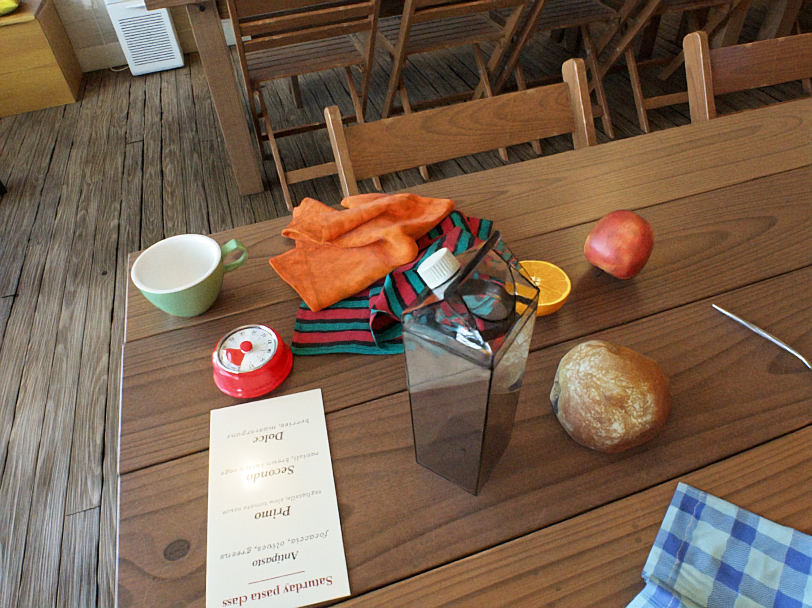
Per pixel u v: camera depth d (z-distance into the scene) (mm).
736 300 585
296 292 632
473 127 916
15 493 1295
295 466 474
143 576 416
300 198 2110
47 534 1220
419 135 897
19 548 1199
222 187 2197
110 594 1122
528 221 701
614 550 411
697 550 404
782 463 451
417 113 891
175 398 534
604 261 579
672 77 2690
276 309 613
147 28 2906
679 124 2358
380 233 625
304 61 1928
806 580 378
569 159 799
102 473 1323
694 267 624
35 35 2623
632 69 2300
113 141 2535
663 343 549
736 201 707
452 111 904
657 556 403
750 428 476
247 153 2027
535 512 436
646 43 2838
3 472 1337
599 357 464
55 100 2843
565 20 2082
